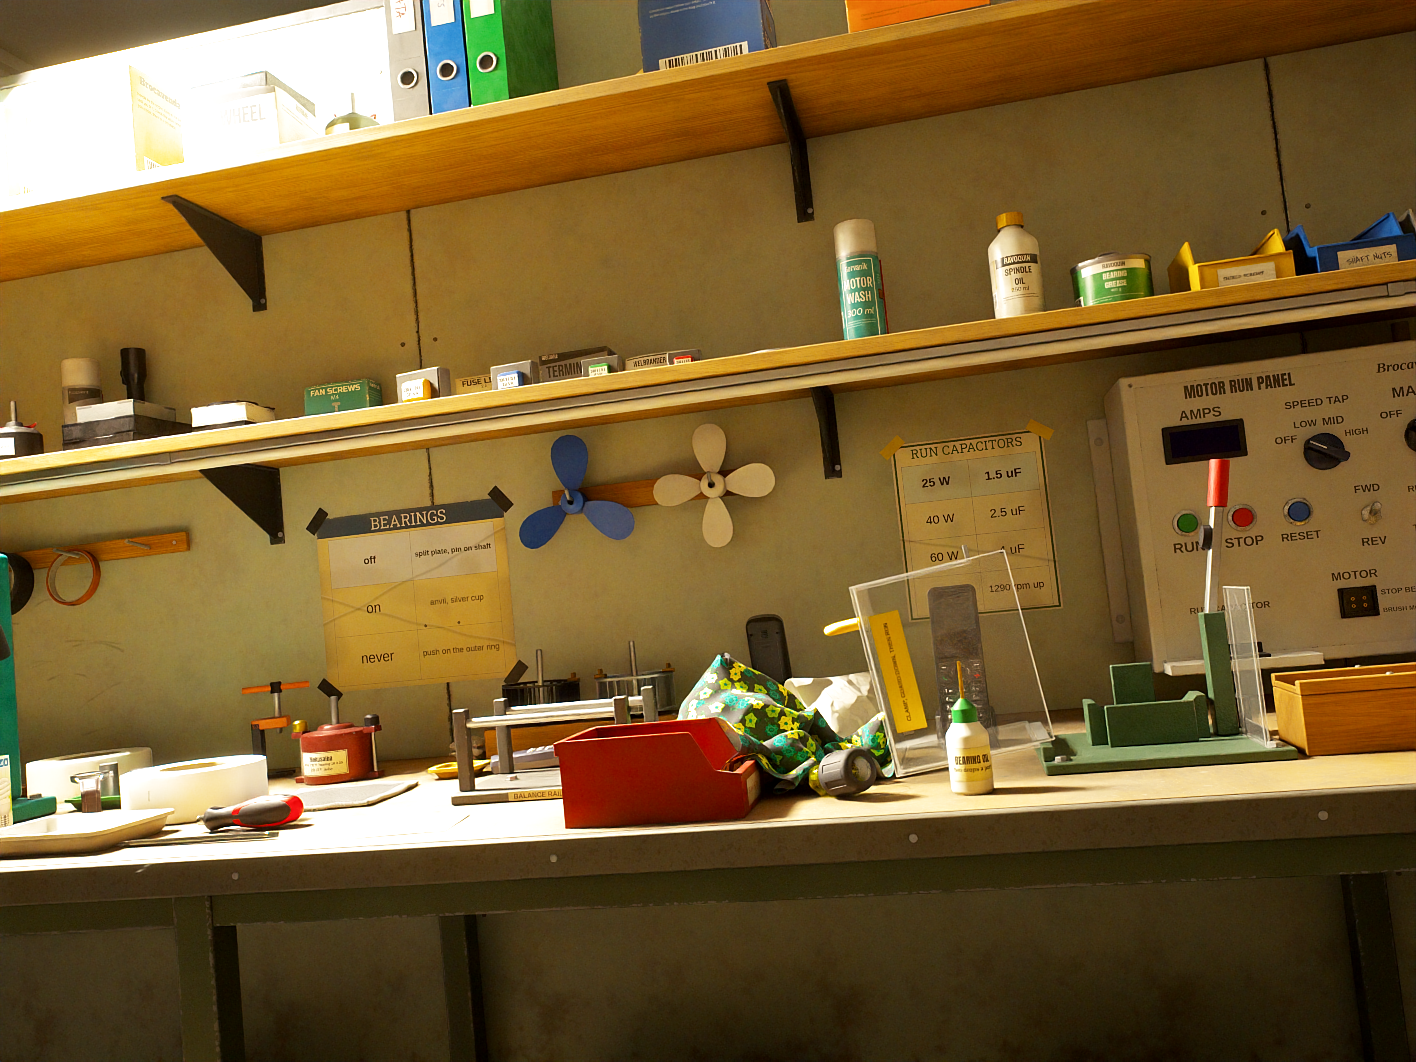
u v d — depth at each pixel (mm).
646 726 1117
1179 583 1358
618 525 1618
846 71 1427
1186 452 1359
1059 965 1513
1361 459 1324
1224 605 1347
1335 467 1329
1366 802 859
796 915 1585
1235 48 1471
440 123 1474
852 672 1584
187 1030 1082
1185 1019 1479
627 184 1682
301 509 1766
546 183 1697
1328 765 965
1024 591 1541
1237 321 1276
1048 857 935
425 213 1745
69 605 1797
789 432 1617
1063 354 1476
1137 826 891
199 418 1616
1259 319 1272
